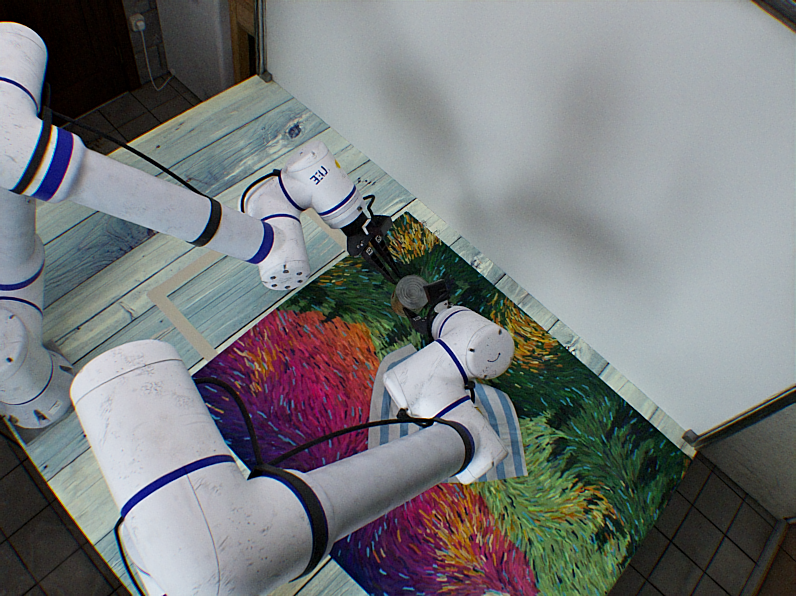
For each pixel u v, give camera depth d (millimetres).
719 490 2321
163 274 1546
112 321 1453
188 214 951
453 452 863
